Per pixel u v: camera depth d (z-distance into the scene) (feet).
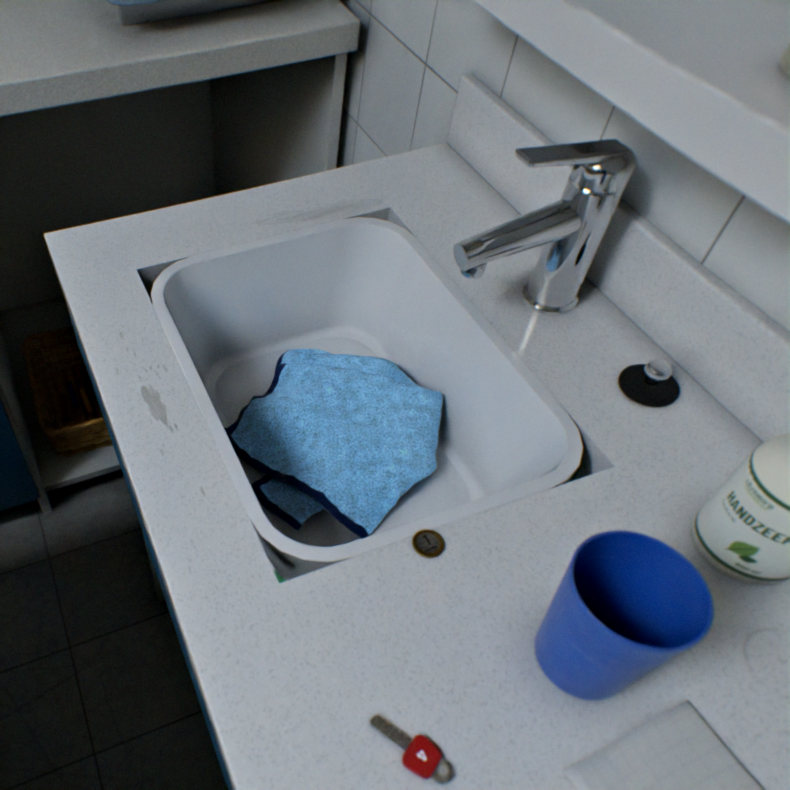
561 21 1.833
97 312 2.341
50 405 5.415
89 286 2.419
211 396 2.640
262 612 1.699
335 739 1.526
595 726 1.545
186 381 2.155
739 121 1.495
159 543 1.813
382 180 2.796
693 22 1.702
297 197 2.731
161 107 5.335
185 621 1.686
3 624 4.652
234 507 1.879
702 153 1.579
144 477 1.939
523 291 2.372
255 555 1.792
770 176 1.468
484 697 1.580
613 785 1.469
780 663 1.635
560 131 2.420
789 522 1.568
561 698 1.580
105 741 4.211
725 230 1.978
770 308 1.926
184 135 5.555
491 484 2.334
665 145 2.075
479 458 2.376
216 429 2.037
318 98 3.740
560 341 2.253
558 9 1.833
